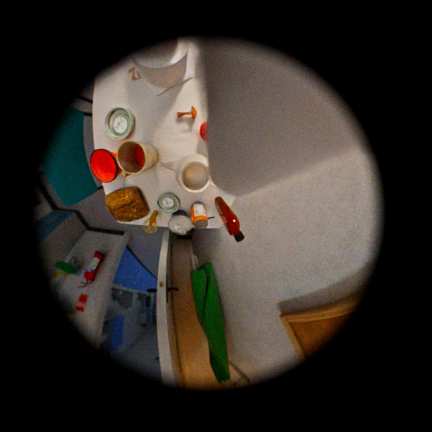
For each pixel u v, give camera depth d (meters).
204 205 0.383
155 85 0.075
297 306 0.094
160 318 0.169
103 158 0.127
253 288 0.243
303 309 0.078
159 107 0.122
